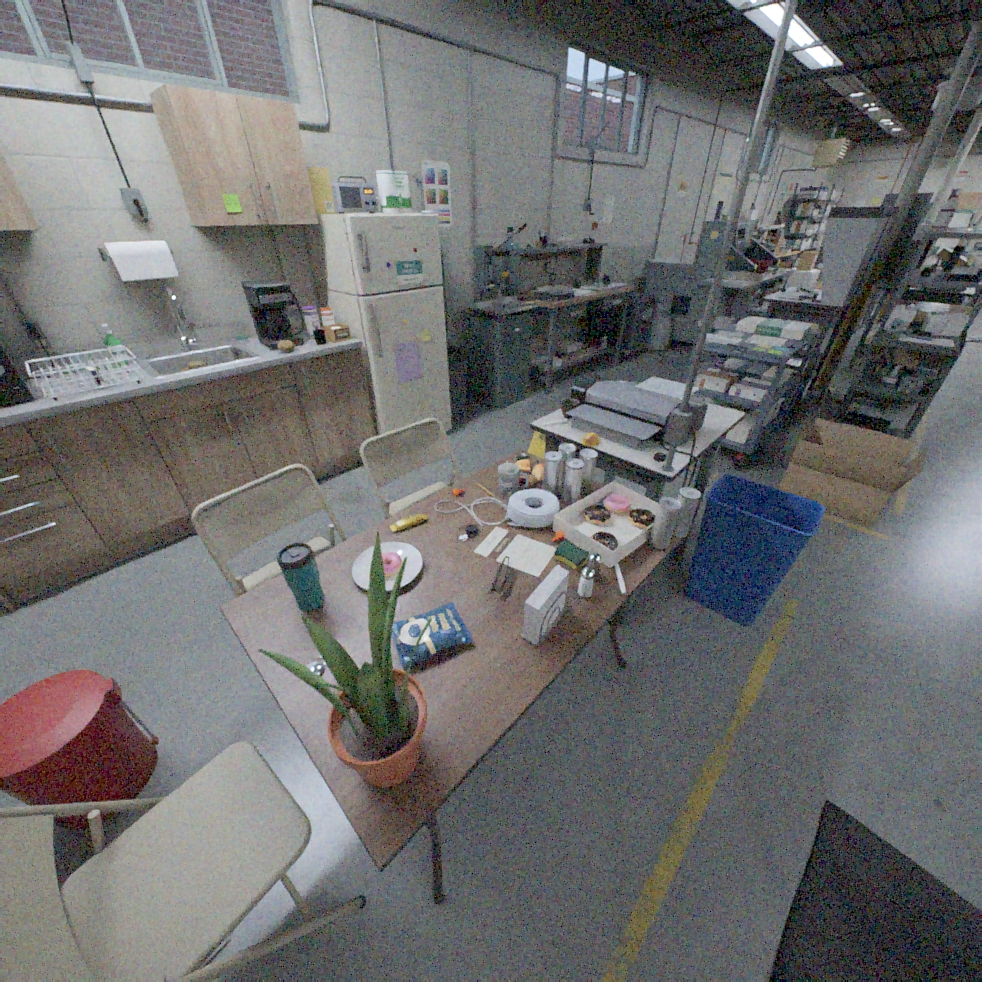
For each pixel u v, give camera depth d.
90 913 0.830
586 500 1.417
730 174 6.847
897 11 4.294
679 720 1.575
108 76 1.960
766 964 1.064
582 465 1.392
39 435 1.850
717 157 6.332
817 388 4.463
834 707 1.613
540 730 1.548
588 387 1.774
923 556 2.312
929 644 1.844
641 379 4.768
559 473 1.480
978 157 9.342
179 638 1.892
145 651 1.837
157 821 0.955
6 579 1.956
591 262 4.932
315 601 1.082
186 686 1.700
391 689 0.737
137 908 0.836
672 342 6.102
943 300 4.387
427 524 1.386
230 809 0.974
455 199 3.482
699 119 5.553
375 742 0.695
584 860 1.237
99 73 1.938
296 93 2.531
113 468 2.083
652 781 1.407
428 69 2.946
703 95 5.451
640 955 1.079
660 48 4.539
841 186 10.977
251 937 1.109
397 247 2.633
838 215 3.211
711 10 4.274
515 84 3.470
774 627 1.924
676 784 1.400
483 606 1.096
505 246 4.056
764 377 3.127
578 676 1.727
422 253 2.772
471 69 3.162
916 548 2.367
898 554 2.326
